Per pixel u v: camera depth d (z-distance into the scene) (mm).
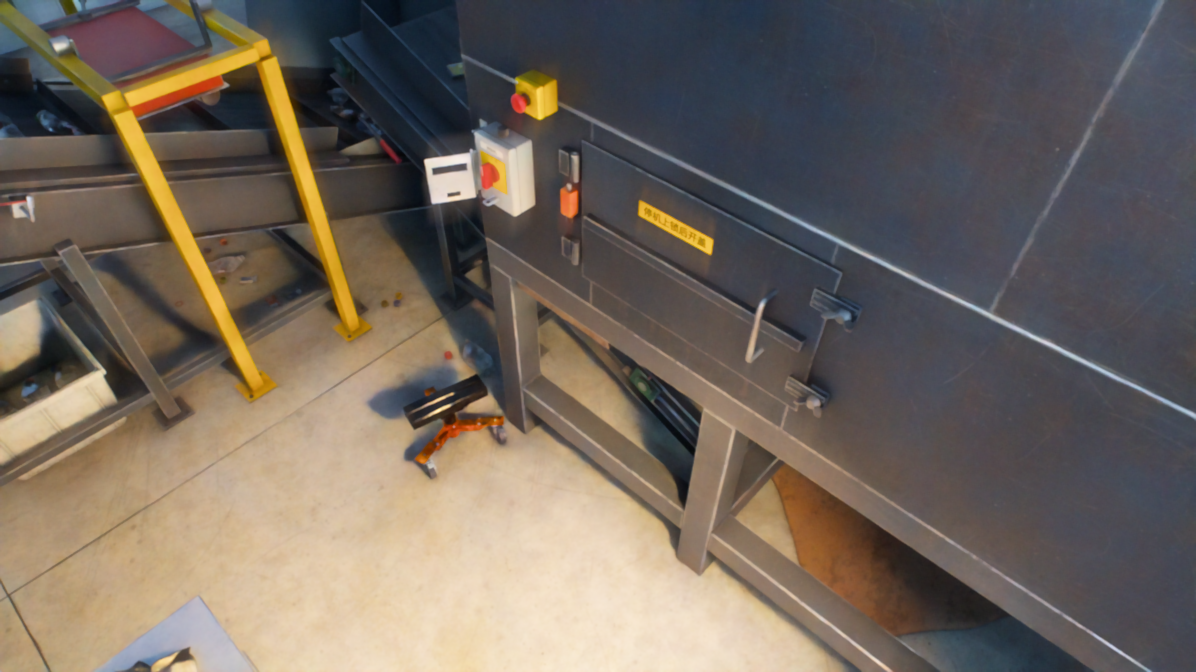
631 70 1448
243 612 2329
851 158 1215
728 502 2183
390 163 3024
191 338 3143
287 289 3356
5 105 2597
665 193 1553
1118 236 998
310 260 3249
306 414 2867
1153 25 855
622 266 1794
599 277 1887
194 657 1390
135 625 2300
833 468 1660
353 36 2874
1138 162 937
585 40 1491
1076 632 1421
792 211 1357
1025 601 1470
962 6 981
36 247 2242
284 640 2269
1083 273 1056
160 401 2770
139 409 2881
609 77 1499
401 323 3210
